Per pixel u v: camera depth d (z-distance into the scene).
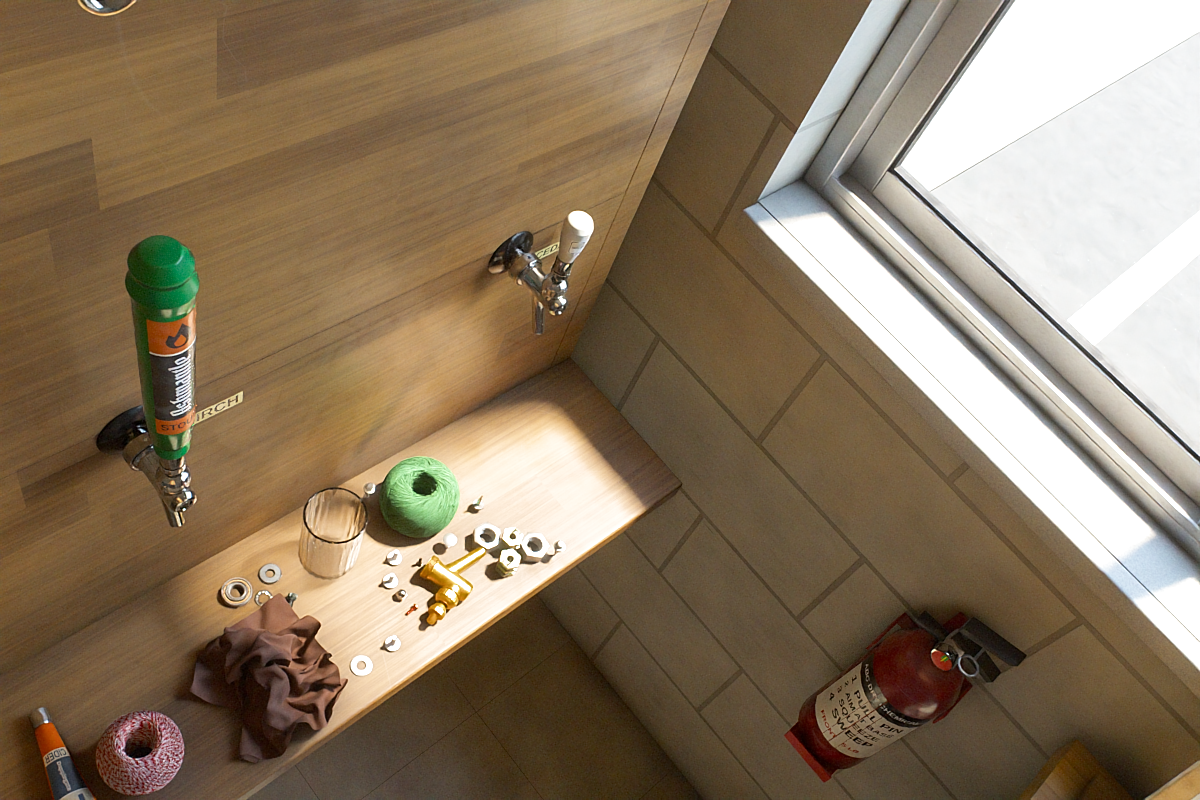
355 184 0.823
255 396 0.963
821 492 1.401
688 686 1.861
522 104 0.897
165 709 1.061
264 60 0.661
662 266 1.434
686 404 1.525
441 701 1.961
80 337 0.740
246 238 0.782
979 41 1.122
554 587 2.063
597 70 0.937
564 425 1.388
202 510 1.061
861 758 1.432
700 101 1.259
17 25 0.531
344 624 1.161
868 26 1.087
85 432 0.829
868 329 1.195
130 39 0.583
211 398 0.915
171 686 1.075
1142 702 1.174
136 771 0.961
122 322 0.759
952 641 1.236
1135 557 1.124
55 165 0.613
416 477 1.230
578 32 0.872
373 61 0.730
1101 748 1.245
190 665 1.091
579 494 1.338
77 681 1.052
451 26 0.758
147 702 1.060
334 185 0.806
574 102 0.952
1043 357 1.225
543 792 1.925
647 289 1.477
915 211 1.264
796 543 1.483
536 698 2.016
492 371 1.302
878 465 1.306
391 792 1.850
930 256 1.268
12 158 0.589
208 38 0.619
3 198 0.606
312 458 1.142
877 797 1.603
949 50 1.146
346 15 0.680
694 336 1.449
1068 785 1.198
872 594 1.415
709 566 1.658
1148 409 1.164
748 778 1.849
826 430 1.345
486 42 0.799
